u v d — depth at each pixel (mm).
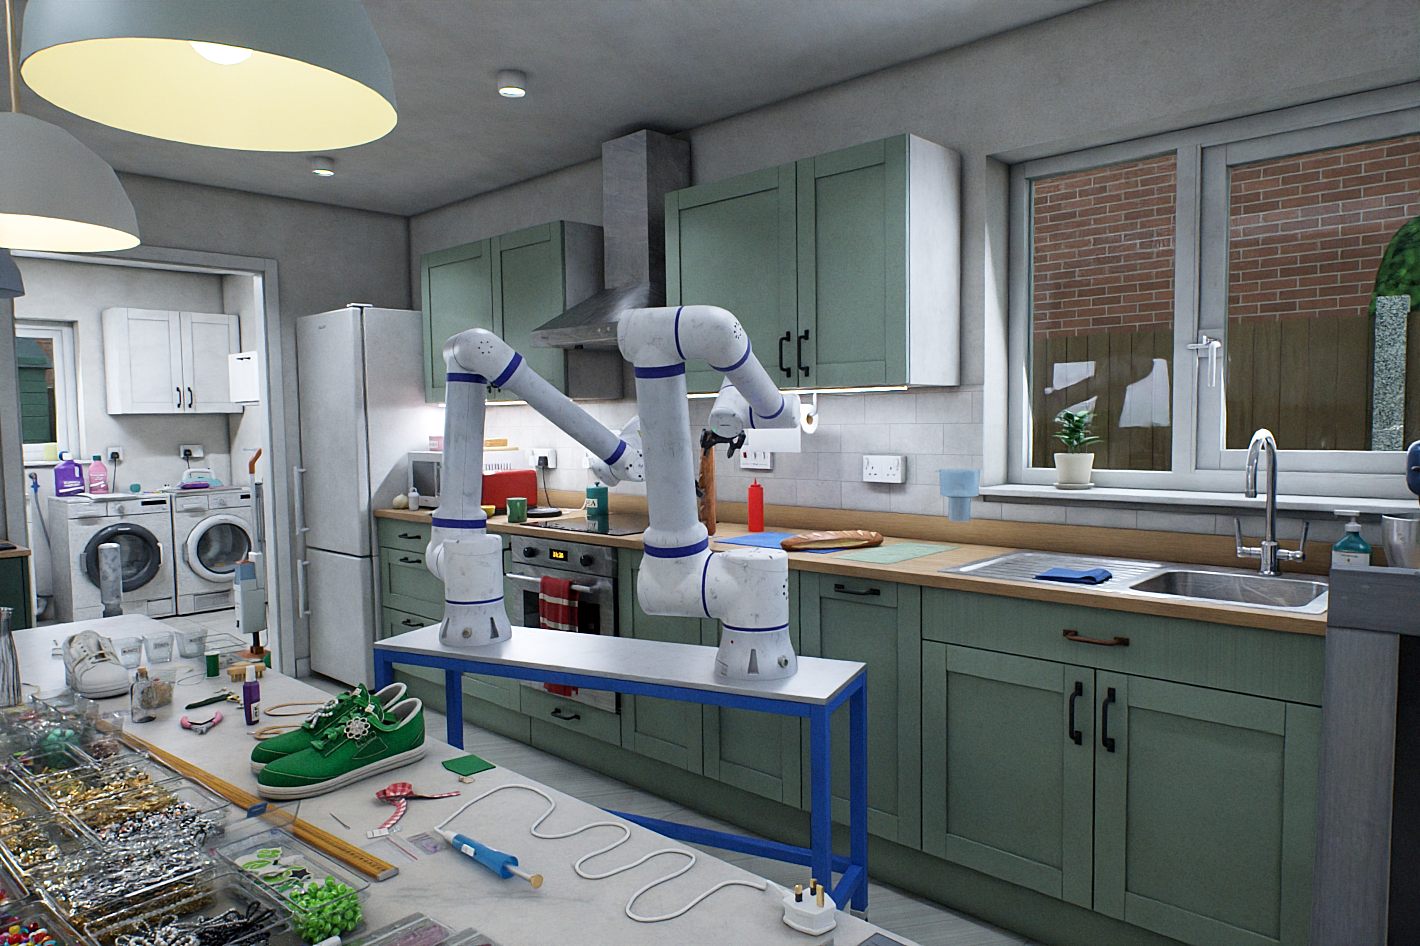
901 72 3050
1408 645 1077
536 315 3941
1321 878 1071
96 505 6054
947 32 2802
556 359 3854
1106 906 2154
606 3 2571
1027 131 2774
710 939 991
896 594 2493
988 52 2843
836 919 1026
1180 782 2034
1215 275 2608
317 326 4562
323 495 4622
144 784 1399
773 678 2161
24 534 3967
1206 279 2624
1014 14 2683
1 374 3892
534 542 3553
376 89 819
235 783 1442
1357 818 1063
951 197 2884
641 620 3207
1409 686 1068
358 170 4234
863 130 3161
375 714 1474
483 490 4018
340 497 4497
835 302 2896
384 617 4451
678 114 3521
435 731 3971
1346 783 1075
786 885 2622
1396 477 2341
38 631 2539
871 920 2434
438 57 2934
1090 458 2765
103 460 6607
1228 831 1974
